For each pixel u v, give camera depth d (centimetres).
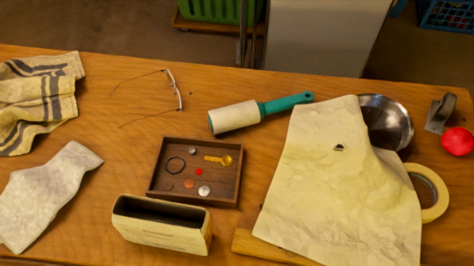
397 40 215.9
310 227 64.2
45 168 69.6
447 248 63.5
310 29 136.1
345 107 61.5
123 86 83.3
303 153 60.6
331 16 130.5
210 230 58.8
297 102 76.9
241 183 69.8
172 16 209.8
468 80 198.8
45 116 74.4
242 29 141.9
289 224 64.2
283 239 61.9
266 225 63.3
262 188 69.3
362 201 63.1
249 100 81.5
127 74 85.4
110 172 71.0
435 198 67.2
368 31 134.7
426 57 208.3
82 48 209.4
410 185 66.2
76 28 218.8
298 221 64.8
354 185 62.0
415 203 65.1
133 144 74.6
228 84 84.1
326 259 60.0
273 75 85.8
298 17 132.1
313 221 65.0
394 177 62.8
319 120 60.9
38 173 67.5
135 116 78.6
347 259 60.1
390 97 82.3
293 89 83.4
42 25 219.9
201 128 77.0
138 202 58.5
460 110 80.4
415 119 78.9
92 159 71.3
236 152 73.0
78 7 229.6
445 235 64.8
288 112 79.6
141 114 78.9
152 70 86.2
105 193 68.5
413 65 204.7
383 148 73.3
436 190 67.3
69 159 69.3
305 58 148.5
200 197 65.2
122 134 75.9
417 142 75.6
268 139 75.6
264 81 84.7
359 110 61.3
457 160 73.3
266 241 61.8
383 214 64.2
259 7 196.1
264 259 62.0
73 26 219.7
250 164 72.2
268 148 74.4
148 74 85.5
